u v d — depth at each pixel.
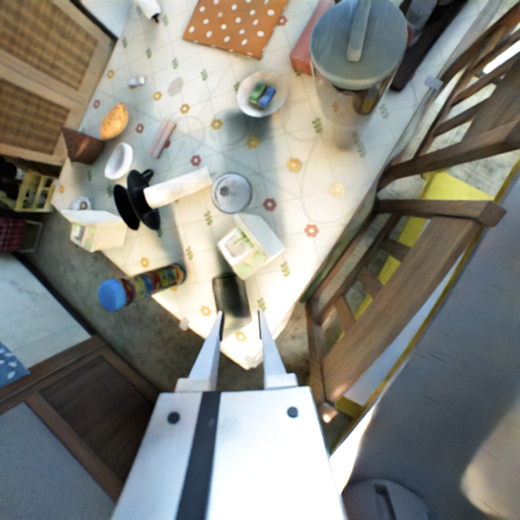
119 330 1.500
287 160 0.465
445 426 0.441
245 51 0.457
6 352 1.087
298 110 0.453
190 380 0.139
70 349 1.334
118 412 1.206
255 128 0.477
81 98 1.340
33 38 1.039
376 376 0.871
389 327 0.319
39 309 1.436
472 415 0.428
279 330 0.568
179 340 1.378
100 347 1.486
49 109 1.230
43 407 1.043
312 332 0.557
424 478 0.458
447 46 0.376
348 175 0.439
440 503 0.454
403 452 0.466
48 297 1.554
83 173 0.604
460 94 0.456
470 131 0.340
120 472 0.997
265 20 0.437
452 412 0.437
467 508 0.442
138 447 1.112
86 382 1.248
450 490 0.447
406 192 1.031
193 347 1.356
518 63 0.320
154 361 1.441
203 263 0.523
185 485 0.078
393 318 0.323
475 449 0.430
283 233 0.476
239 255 0.398
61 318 1.478
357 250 1.104
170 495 0.079
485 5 0.362
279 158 0.469
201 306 0.532
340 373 0.354
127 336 1.485
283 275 0.481
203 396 0.119
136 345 1.470
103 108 0.576
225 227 0.505
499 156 0.915
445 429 0.442
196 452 0.089
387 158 0.420
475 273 0.414
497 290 0.405
